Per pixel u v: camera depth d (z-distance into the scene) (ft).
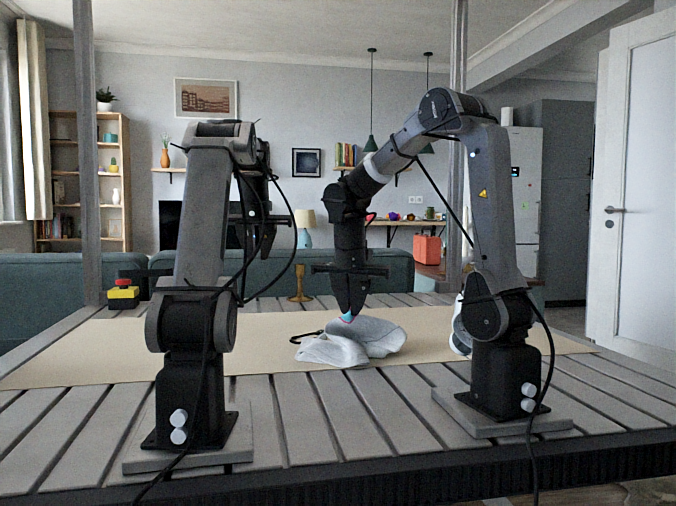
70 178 14.718
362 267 2.816
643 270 8.366
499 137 2.014
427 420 2.021
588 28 10.981
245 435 1.778
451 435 1.886
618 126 8.649
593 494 5.573
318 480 1.584
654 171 8.144
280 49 15.160
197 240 1.867
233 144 2.117
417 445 1.804
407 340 3.255
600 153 10.912
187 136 2.150
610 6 10.035
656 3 8.908
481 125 2.006
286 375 2.569
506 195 2.033
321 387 2.395
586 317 11.430
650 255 8.247
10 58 12.670
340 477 1.602
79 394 2.291
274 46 14.887
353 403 2.197
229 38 14.214
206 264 1.836
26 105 12.622
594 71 17.384
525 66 13.854
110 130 14.826
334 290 2.909
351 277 2.829
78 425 1.967
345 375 2.663
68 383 2.419
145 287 5.007
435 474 1.672
